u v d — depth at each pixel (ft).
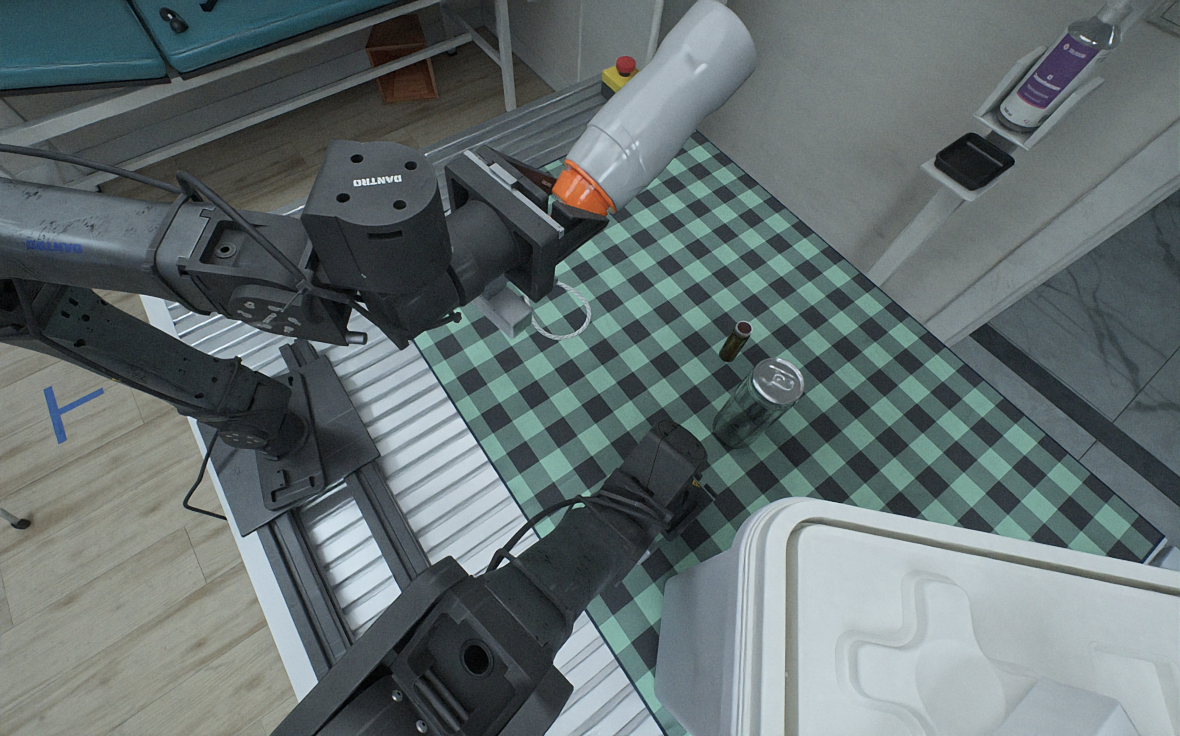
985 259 3.910
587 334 2.690
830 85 4.174
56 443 4.942
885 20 3.605
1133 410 5.483
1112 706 0.712
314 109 7.242
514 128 3.407
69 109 4.386
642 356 2.641
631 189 1.391
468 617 0.755
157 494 4.754
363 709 0.727
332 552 2.163
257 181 6.581
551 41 7.034
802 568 0.933
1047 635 0.897
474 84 7.607
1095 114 2.982
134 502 4.715
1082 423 5.393
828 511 0.982
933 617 0.868
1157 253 6.517
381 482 2.174
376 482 2.172
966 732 0.801
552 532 1.179
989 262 3.898
